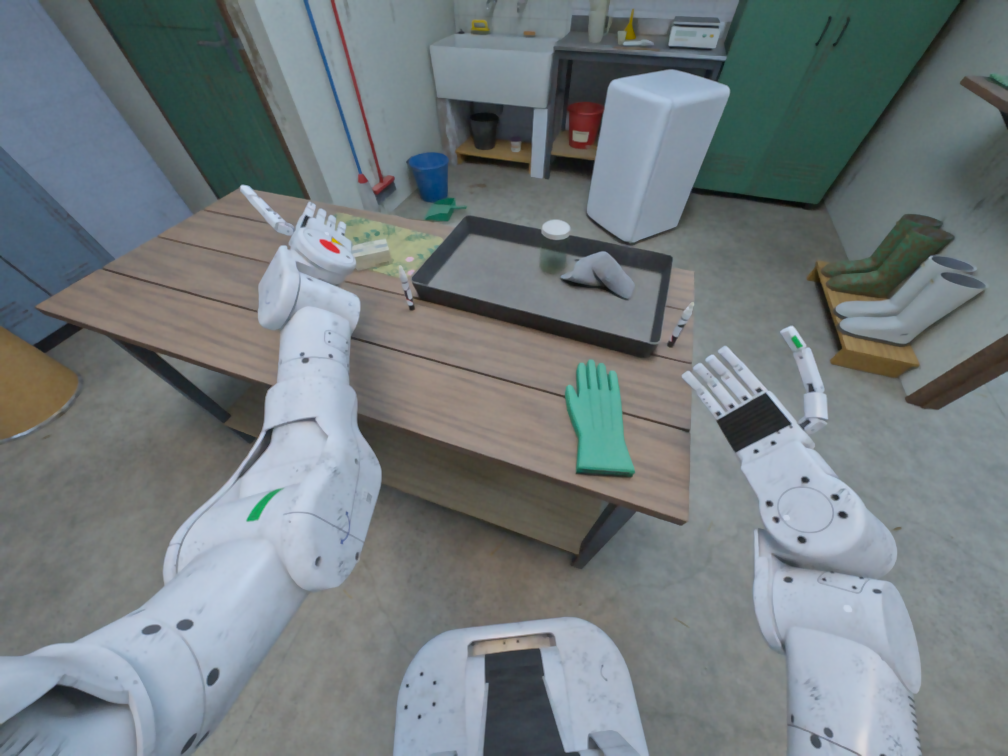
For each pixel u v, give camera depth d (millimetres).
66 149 2061
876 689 264
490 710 522
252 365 778
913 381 1646
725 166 2667
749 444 449
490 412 699
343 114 2041
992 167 1547
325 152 2040
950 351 1515
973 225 1562
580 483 609
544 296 910
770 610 334
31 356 1554
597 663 784
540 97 2640
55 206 1746
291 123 1882
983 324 1415
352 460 345
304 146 1961
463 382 745
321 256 463
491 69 2609
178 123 2133
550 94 2691
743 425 466
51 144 2002
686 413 694
